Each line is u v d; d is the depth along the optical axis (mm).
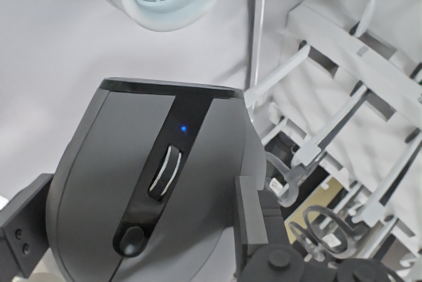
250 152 114
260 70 265
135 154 92
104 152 89
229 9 204
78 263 81
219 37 221
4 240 71
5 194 169
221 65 253
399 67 189
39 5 109
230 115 113
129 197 88
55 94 150
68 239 80
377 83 195
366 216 161
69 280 85
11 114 136
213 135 106
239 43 247
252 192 88
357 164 282
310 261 519
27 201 83
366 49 199
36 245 85
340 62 213
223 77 270
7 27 105
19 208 79
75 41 137
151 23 85
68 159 87
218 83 272
